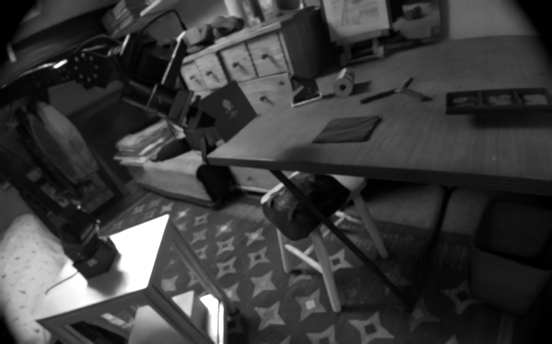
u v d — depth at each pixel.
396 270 1.079
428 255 1.059
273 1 1.267
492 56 0.722
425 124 0.520
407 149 0.469
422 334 0.841
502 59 0.681
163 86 0.465
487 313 0.810
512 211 0.831
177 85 1.660
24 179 0.597
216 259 1.496
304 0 1.264
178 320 0.709
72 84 2.368
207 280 1.017
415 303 0.935
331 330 0.965
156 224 0.859
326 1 1.072
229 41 1.168
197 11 1.669
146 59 0.404
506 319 0.766
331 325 0.982
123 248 0.804
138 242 0.804
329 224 0.751
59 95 2.293
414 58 0.931
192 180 1.796
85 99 2.482
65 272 0.799
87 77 0.417
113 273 0.712
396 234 1.230
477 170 0.366
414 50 1.028
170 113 0.460
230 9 1.396
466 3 0.902
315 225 0.780
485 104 0.449
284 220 0.845
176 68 0.467
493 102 0.437
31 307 1.001
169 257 1.650
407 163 0.436
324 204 0.793
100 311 0.654
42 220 2.225
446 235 1.127
